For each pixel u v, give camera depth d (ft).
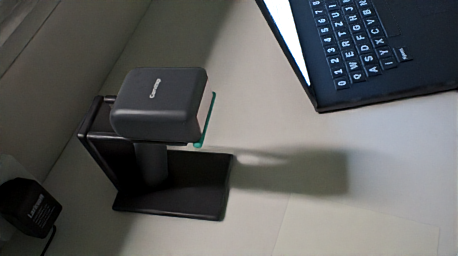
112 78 2.258
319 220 1.585
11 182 1.667
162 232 1.682
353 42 1.999
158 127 1.300
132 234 1.703
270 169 1.752
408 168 1.641
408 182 1.609
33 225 1.588
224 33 2.294
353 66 1.909
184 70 1.348
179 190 1.747
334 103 1.822
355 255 1.490
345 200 1.613
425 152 1.667
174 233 1.670
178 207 1.702
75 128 2.097
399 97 1.811
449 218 1.508
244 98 2.001
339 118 1.832
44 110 1.897
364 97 1.809
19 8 1.663
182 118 1.250
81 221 1.785
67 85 2.008
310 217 1.598
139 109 1.291
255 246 1.577
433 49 1.883
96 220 1.773
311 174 1.703
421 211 1.539
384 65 1.878
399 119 1.773
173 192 1.747
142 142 1.414
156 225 1.705
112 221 1.756
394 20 2.022
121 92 1.359
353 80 1.863
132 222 1.734
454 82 1.770
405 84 1.804
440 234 1.483
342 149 1.742
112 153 1.635
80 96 2.101
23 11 1.681
